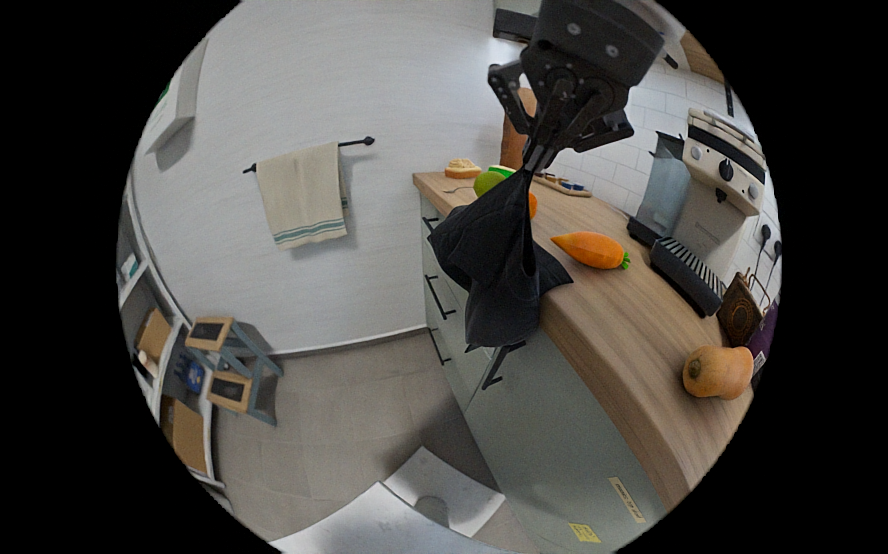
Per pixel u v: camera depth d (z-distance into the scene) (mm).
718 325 89
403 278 857
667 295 158
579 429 140
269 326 703
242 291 554
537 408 218
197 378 340
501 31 83
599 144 114
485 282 199
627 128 86
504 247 184
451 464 550
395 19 271
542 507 167
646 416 61
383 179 593
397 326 1026
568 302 157
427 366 961
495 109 568
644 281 183
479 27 347
